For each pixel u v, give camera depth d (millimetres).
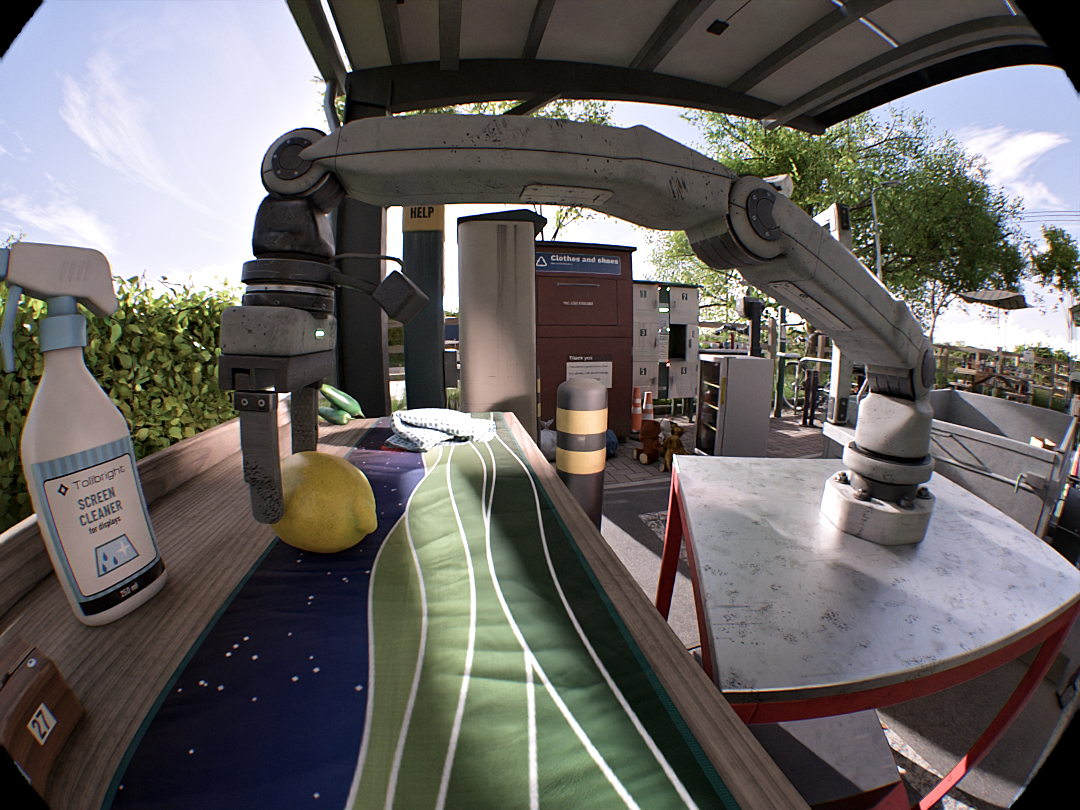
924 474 325
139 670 103
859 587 282
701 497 549
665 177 231
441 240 1422
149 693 93
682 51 1677
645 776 95
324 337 253
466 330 983
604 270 3278
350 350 1820
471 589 219
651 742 110
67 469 112
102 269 135
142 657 112
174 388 1121
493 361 998
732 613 291
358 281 224
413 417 525
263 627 162
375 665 151
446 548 266
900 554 313
